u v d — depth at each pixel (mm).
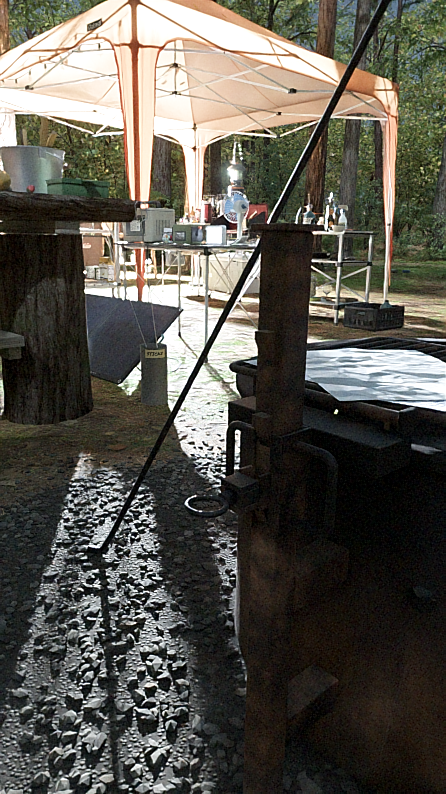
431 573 619
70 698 849
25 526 1347
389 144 5753
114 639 980
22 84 5946
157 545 1274
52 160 2065
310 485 708
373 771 714
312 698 693
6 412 2139
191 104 7164
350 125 15694
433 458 590
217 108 6995
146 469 1155
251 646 636
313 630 743
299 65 4575
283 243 510
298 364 548
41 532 1329
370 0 14937
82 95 6378
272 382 547
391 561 643
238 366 754
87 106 6634
